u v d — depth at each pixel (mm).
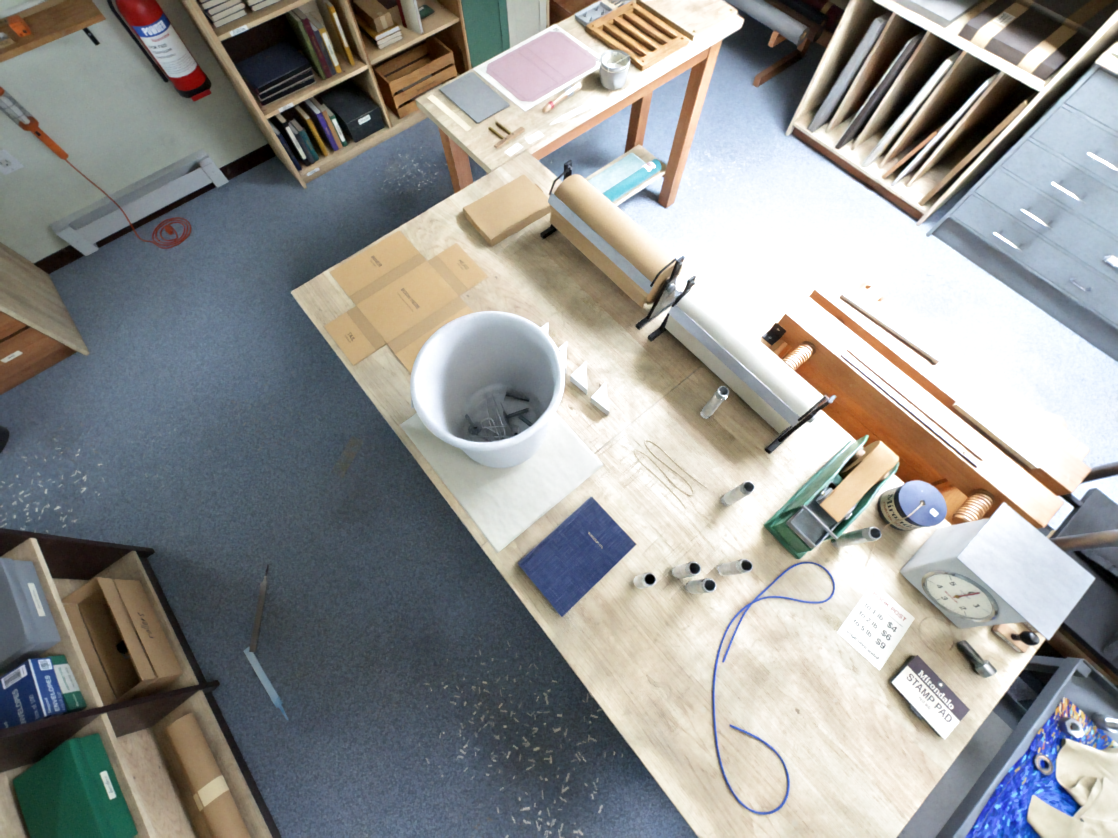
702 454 1140
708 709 943
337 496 2002
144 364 2248
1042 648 1404
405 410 1191
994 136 2055
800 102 2871
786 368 1061
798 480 1114
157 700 1473
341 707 1714
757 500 1097
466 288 1324
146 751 1530
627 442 1153
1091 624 1203
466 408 1187
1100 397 2132
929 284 2369
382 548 1920
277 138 2373
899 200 2536
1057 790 936
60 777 1163
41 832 1123
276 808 1605
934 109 2374
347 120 2574
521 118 1580
